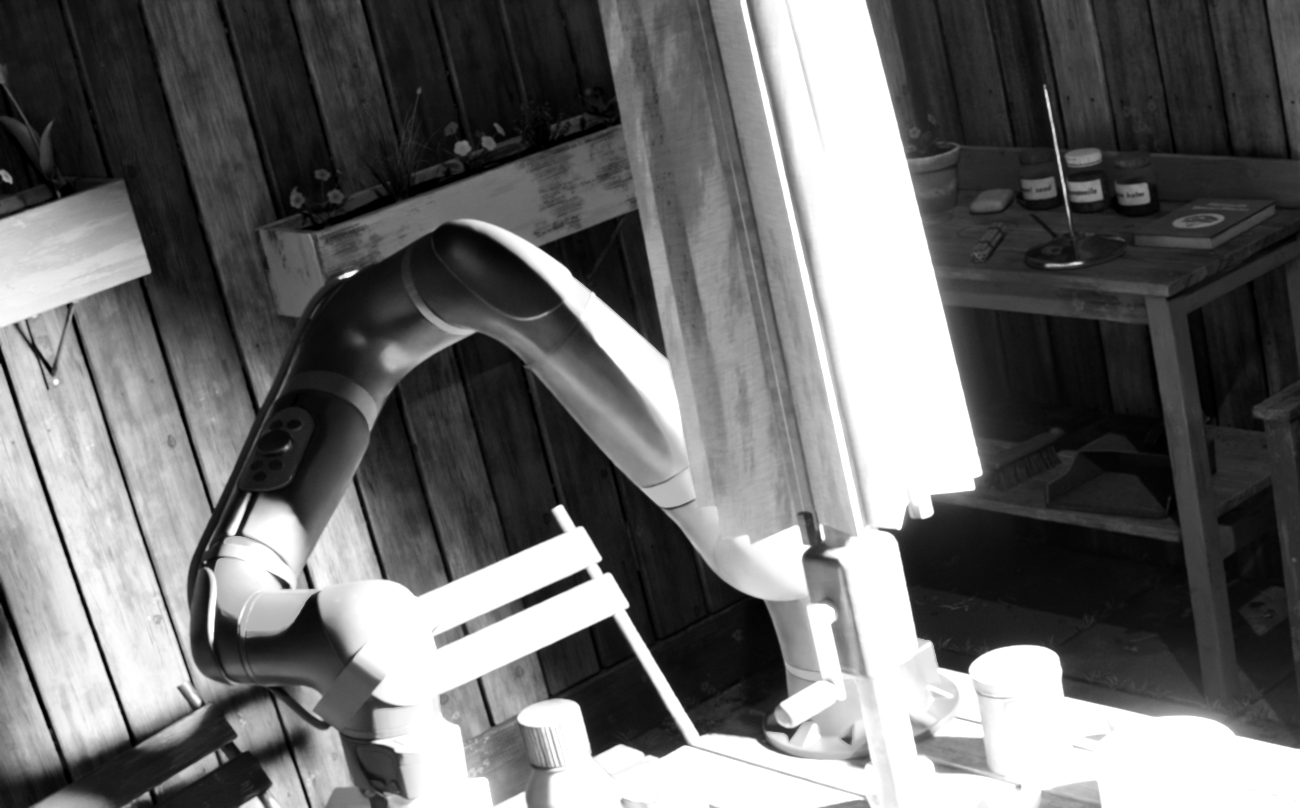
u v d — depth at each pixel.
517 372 3.938
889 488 1.880
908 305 1.888
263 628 1.890
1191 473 3.732
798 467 1.893
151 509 3.518
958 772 2.379
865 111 1.835
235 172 3.536
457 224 2.099
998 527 4.669
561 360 2.104
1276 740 3.727
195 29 3.456
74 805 2.639
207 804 2.741
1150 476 4.043
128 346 3.457
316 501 2.031
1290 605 3.574
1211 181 3.985
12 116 3.292
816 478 1.901
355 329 2.142
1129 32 4.031
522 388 3.949
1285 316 4.038
